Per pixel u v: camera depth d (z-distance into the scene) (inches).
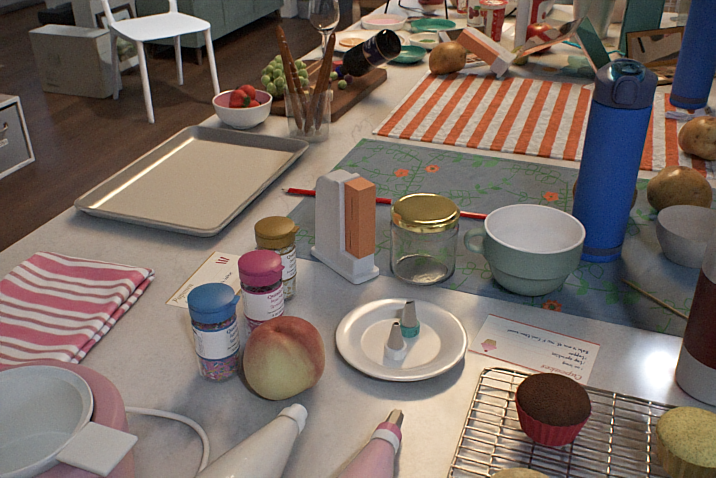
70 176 130.20
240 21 202.01
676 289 34.77
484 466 25.46
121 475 23.06
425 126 52.89
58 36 161.44
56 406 24.98
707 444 23.06
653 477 24.98
